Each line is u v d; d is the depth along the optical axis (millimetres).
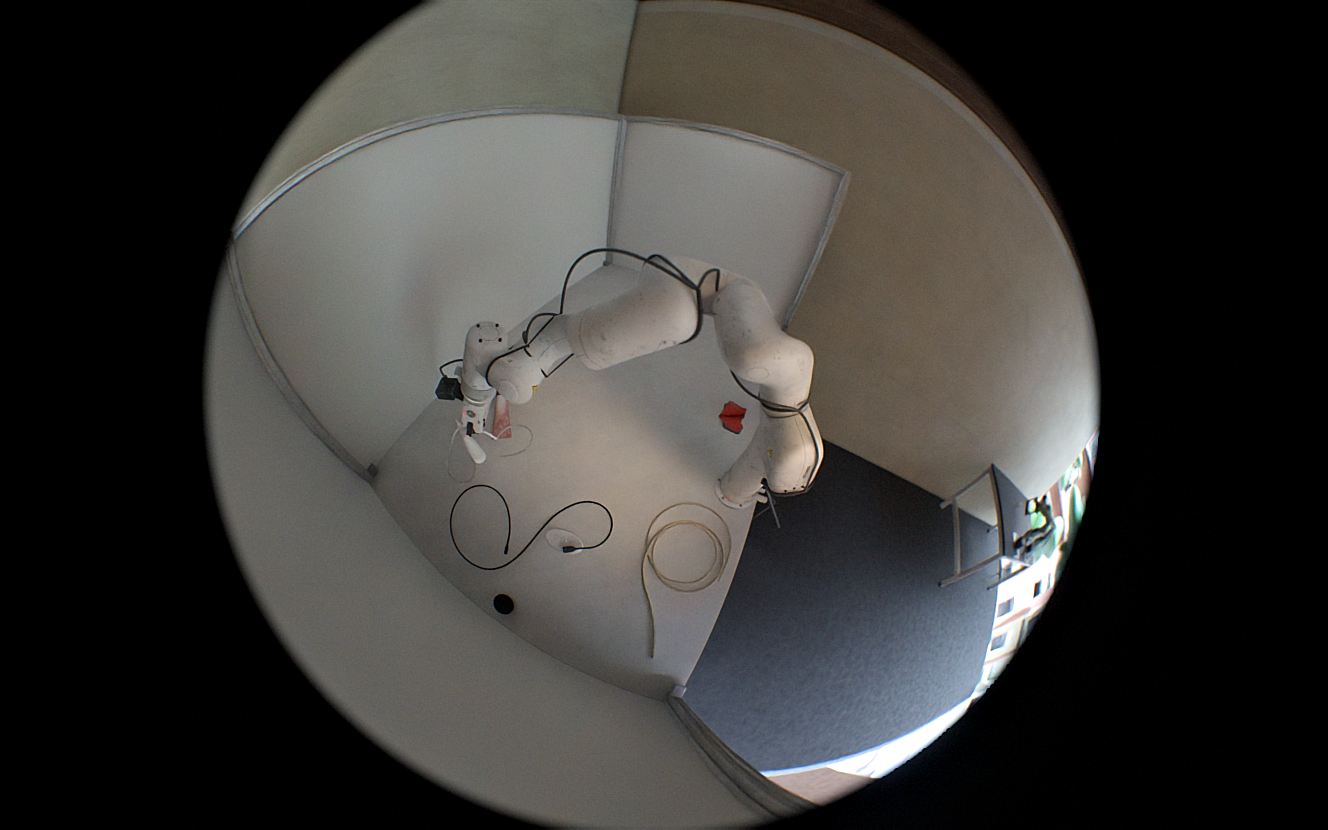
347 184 215
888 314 1196
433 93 298
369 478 544
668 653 448
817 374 1689
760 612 1156
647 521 669
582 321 344
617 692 340
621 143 1015
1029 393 629
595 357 353
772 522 1534
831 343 1506
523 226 856
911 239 869
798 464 393
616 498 699
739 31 478
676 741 173
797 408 409
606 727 179
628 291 329
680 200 1156
